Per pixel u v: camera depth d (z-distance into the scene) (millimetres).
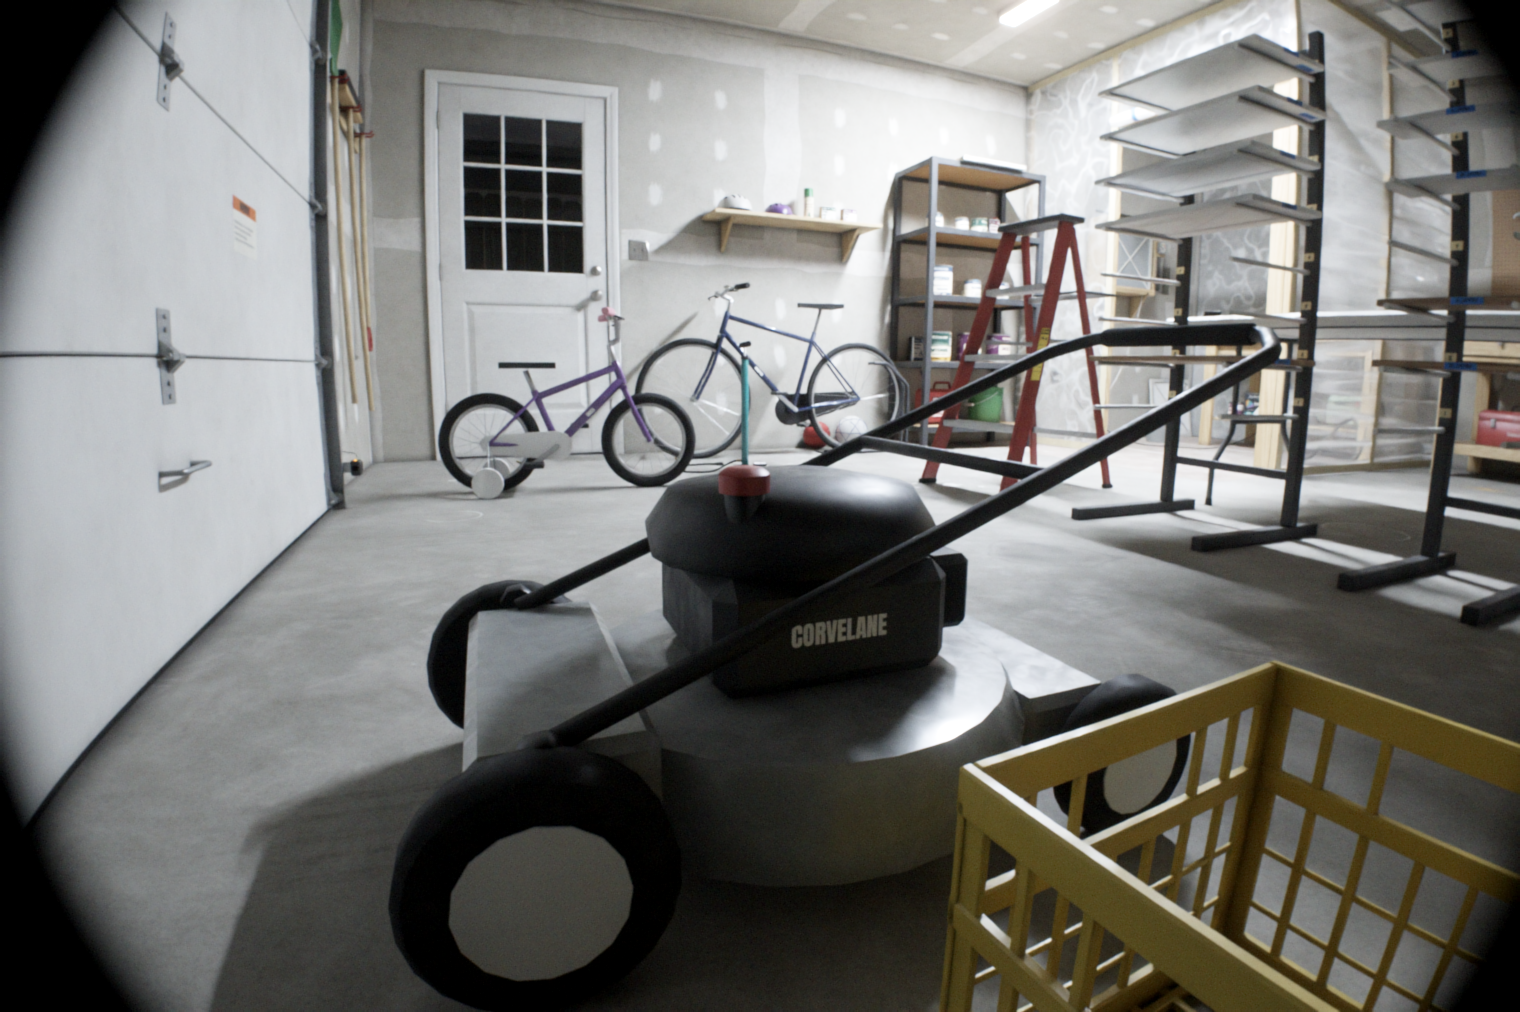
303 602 1523
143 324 1092
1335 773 874
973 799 394
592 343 4244
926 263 4538
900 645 765
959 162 4474
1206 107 1996
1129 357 2344
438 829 479
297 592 1591
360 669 1188
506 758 521
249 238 1663
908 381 5118
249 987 524
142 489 1077
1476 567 1870
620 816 530
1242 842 568
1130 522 2493
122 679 955
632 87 4086
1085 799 728
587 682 698
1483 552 2046
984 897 421
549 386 4191
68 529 838
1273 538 2205
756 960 605
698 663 602
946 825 650
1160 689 751
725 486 690
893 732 674
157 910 590
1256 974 246
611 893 534
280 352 1952
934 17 4096
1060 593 1672
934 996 565
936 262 5050
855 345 4455
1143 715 465
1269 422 2922
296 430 2101
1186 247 2529
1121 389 5922
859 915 662
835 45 4509
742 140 4388
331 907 635
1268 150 1903
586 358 4252
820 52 4480
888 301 4954
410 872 475
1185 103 2351
